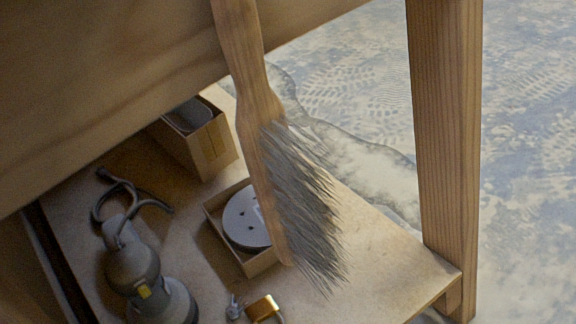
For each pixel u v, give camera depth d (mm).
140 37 351
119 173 1077
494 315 1040
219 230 966
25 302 410
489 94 1517
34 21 285
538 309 1047
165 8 357
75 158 348
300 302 865
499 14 1822
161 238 953
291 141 457
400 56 1654
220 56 413
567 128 1415
